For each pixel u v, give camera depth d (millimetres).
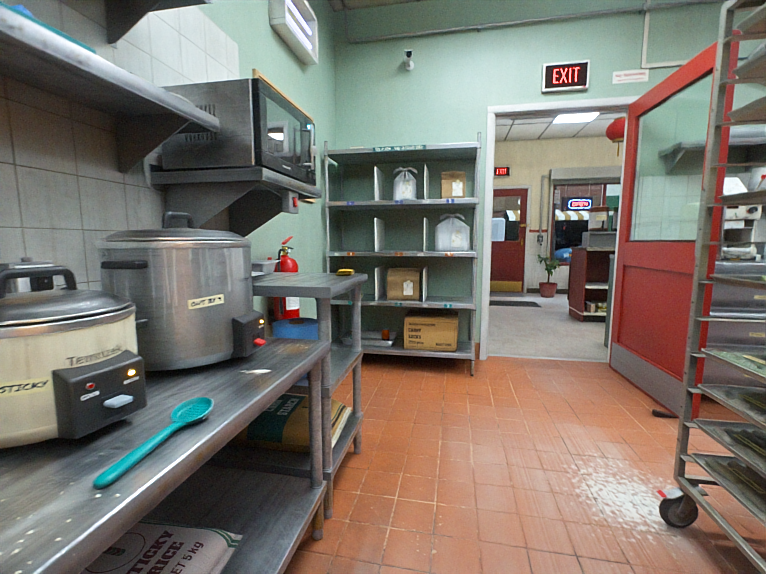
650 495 1500
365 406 2317
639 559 1198
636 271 2647
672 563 1183
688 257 2071
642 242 2550
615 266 3046
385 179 3205
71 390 564
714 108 1175
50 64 808
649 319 2471
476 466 1694
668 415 2153
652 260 2424
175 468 552
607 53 2766
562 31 2806
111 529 449
